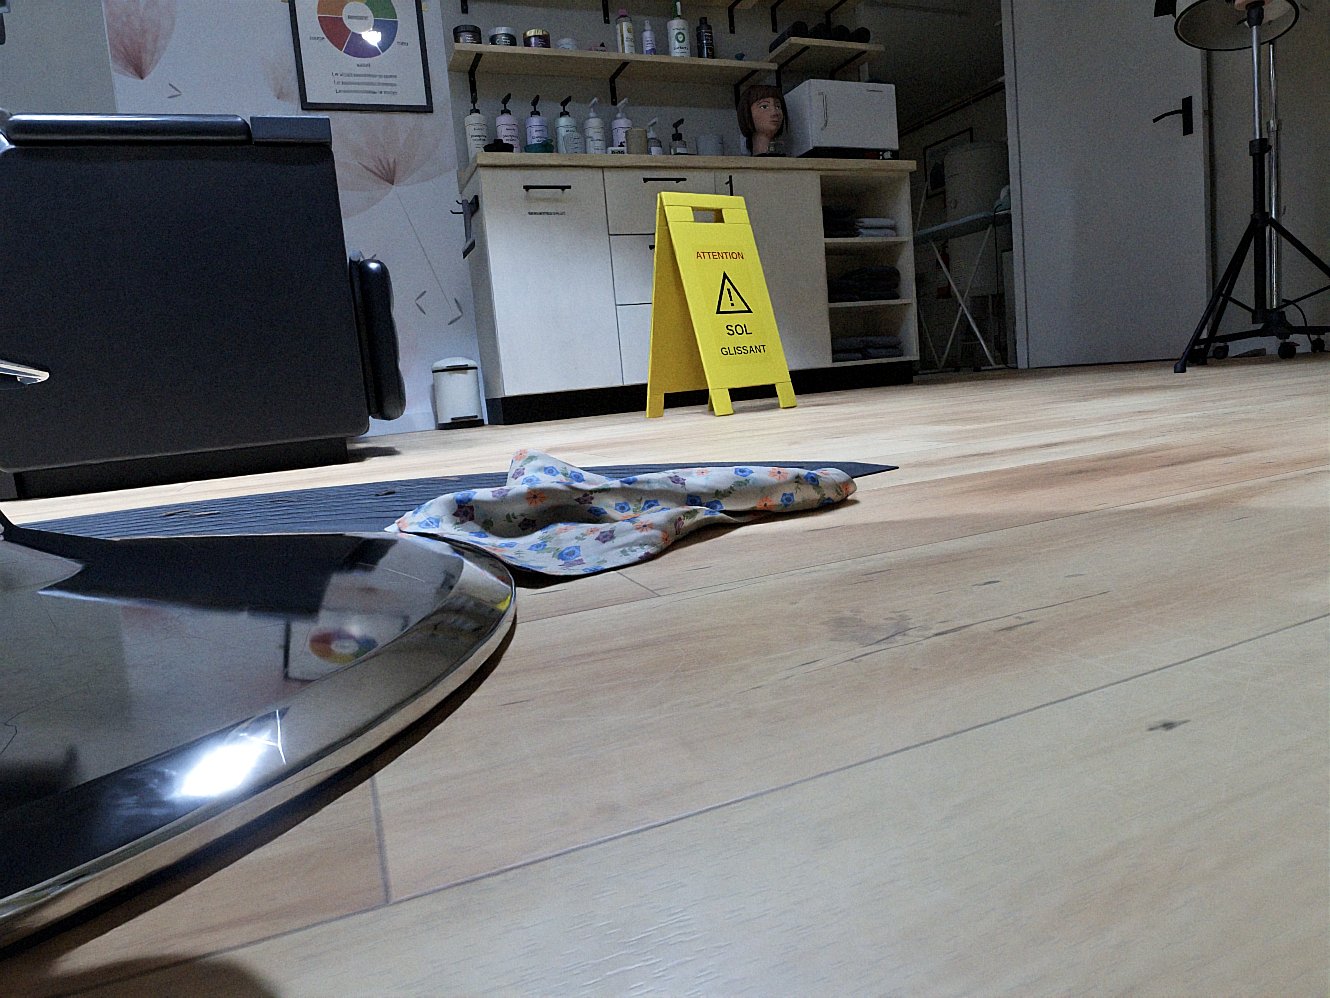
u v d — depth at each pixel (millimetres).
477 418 3092
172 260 1465
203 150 1468
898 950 142
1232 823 168
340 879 179
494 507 536
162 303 1465
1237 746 200
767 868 169
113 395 1448
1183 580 341
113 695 227
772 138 3313
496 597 356
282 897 174
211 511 838
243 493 1167
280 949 156
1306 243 3119
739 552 477
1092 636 286
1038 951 138
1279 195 2837
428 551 432
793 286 3284
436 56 3074
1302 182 3101
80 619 280
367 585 346
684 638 327
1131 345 3758
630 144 2999
